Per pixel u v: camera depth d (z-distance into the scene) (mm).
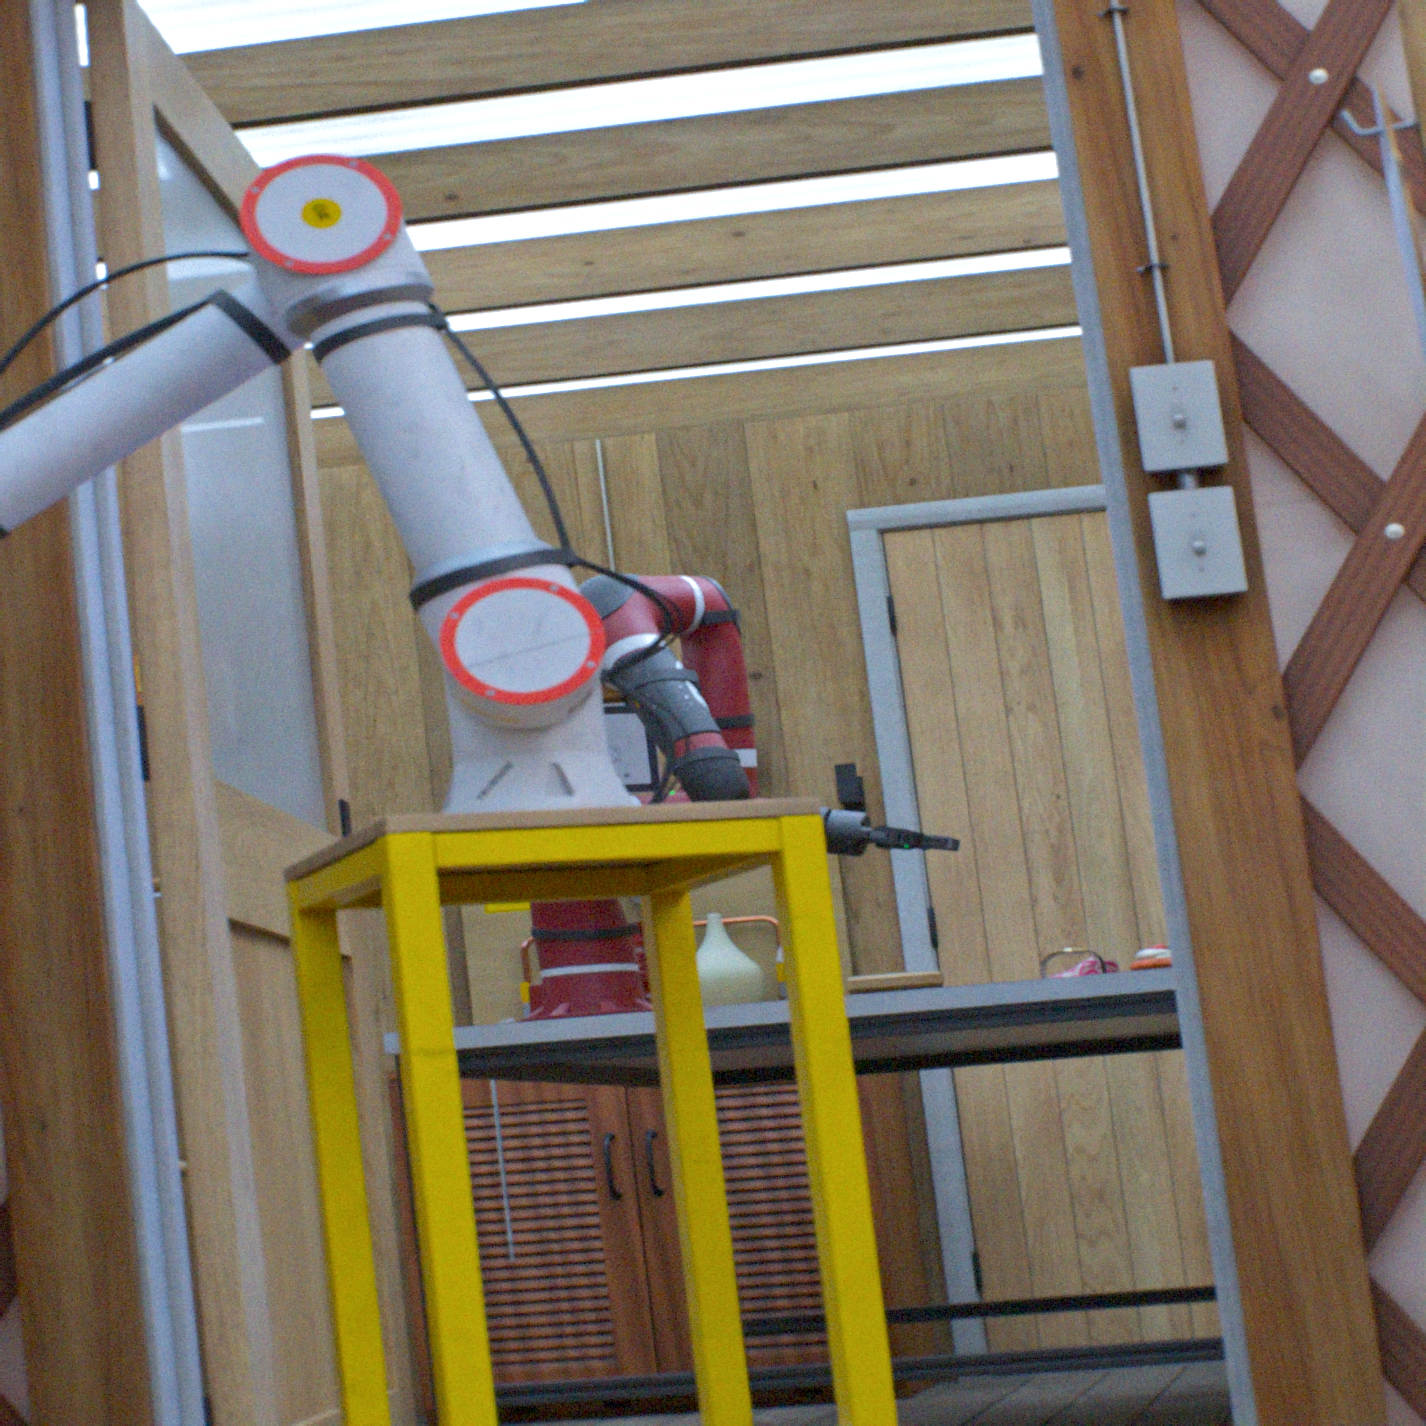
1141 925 7032
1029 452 7222
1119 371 3321
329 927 2983
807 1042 2728
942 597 7205
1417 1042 3214
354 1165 2946
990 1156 7006
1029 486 7211
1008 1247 6971
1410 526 3284
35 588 3425
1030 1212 6975
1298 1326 3154
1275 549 3351
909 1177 6956
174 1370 3346
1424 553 3288
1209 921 3225
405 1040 2650
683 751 5098
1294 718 3285
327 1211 2933
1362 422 3352
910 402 7305
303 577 4393
